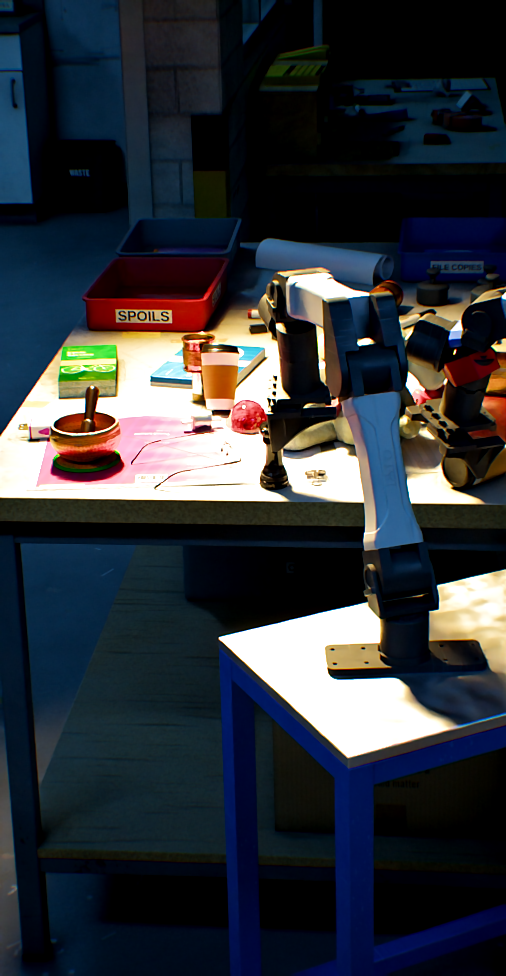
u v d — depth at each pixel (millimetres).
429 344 2419
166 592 3734
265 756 3082
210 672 3385
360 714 2090
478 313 2357
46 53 8250
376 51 7966
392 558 2168
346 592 3149
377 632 2294
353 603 3105
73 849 2827
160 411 2919
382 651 2197
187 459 2698
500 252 3610
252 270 3787
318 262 3710
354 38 7957
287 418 2481
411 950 2586
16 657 2704
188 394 3000
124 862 2827
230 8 4347
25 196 7993
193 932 2976
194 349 2919
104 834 2864
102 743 3140
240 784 2343
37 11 8131
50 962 2912
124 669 3406
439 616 2334
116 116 8325
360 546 2581
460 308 3461
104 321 3365
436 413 2462
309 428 2715
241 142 4634
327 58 5232
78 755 3103
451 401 2441
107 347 3170
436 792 2798
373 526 2176
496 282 3521
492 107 5479
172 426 2840
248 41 5156
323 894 3068
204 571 3660
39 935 2892
